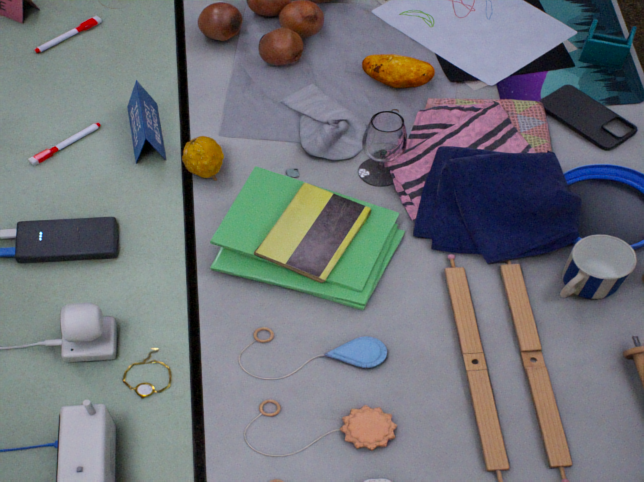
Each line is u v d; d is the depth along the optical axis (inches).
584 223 64.70
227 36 72.28
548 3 75.81
